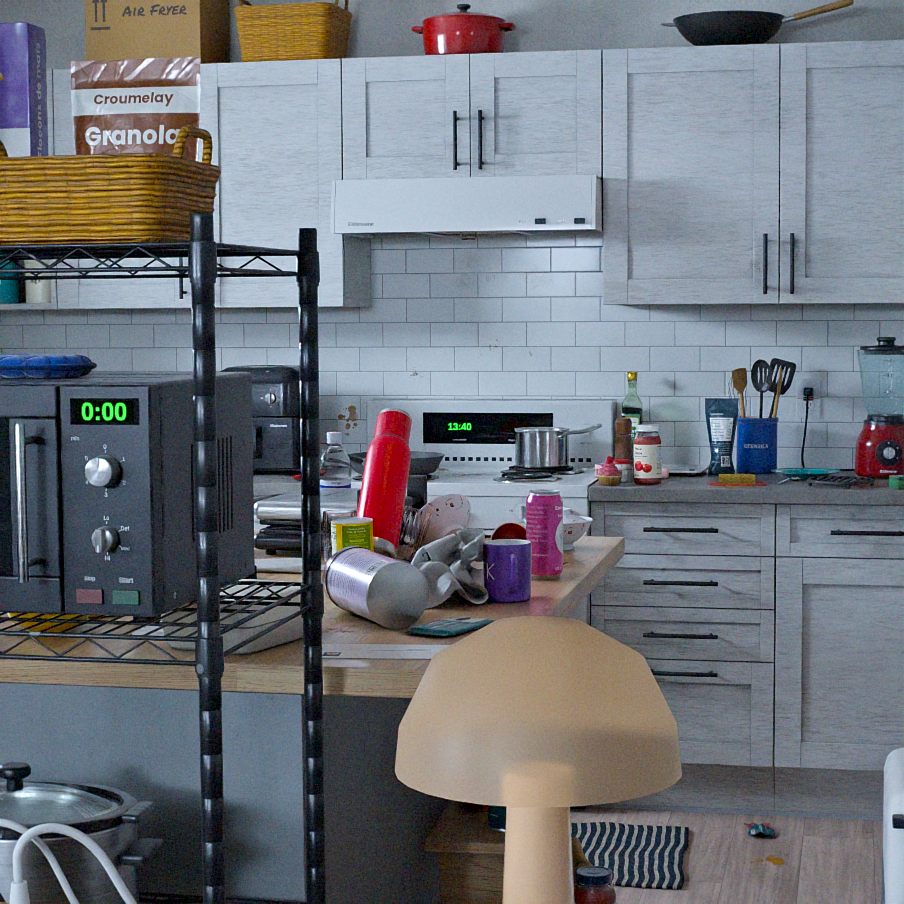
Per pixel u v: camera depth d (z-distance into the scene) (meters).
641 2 5.568
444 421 5.693
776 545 5.022
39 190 2.107
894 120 5.131
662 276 5.297
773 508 5.016
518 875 1.230
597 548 3.782
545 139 5.336
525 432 5.433
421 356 5.785
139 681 2.613
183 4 5.537
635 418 5.563
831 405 5.537
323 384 5.858
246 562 2.444
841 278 5.187
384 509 3.486
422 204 5.284
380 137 5.436
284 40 5.517
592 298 5.661
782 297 5.224
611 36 5.595
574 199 5.194
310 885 2.506
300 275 2.414
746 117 5.214
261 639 2.658
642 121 5.275
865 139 5.151
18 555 2.112
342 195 5.336
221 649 2.084
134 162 2.074
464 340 5.753
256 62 5.487
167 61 2.348
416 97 5.404
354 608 2.899
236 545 2.406
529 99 5.336
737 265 5.251
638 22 5.575
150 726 2.615
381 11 5.734
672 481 5.214
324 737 2.678
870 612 4.991
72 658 2.114
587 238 5.649
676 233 5.280
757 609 5.054
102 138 2.352
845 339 5.514
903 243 5.152
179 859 2.622
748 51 5.191
